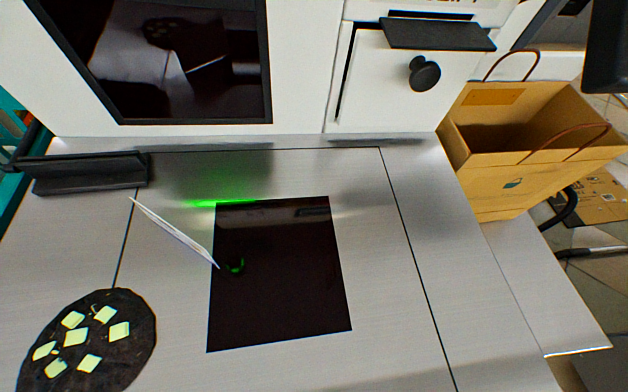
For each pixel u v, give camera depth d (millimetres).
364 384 229
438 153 382
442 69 298
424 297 273
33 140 331
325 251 285
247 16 236
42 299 233
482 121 587
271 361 229
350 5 241
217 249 272
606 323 1203
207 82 284
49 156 269
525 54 501
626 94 2196
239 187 313
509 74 531
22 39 233
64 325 220
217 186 310
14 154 312
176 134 339
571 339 544
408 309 265
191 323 236
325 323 249
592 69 228
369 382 230
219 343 230
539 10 565
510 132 636
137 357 216
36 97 276
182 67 266
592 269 1334
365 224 308
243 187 313
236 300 249
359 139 376
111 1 216
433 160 373
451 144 430
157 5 221
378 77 295
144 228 274
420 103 337
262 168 330
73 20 224
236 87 294
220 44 253
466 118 570
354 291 268
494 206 586
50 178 281
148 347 221
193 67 268
